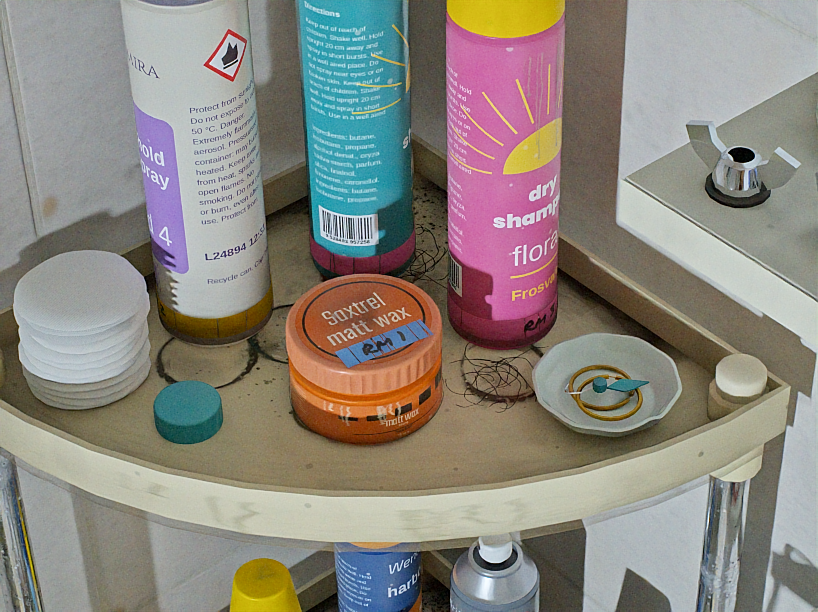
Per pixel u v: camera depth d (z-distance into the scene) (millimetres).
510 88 856
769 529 1000
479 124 871
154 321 971
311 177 962
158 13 840
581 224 1013
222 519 871
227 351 953
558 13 848
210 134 879
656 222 677
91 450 875
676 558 1076
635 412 904
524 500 860
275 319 970
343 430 895
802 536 981
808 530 976
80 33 932
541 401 901
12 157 942
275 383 935
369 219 962
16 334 959
